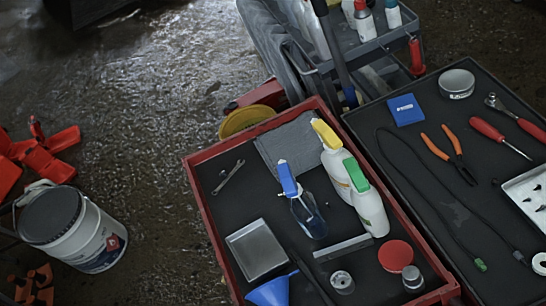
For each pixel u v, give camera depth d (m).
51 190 2.207
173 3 3.746
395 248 1.028
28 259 2.526
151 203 2.494
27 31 4.340
